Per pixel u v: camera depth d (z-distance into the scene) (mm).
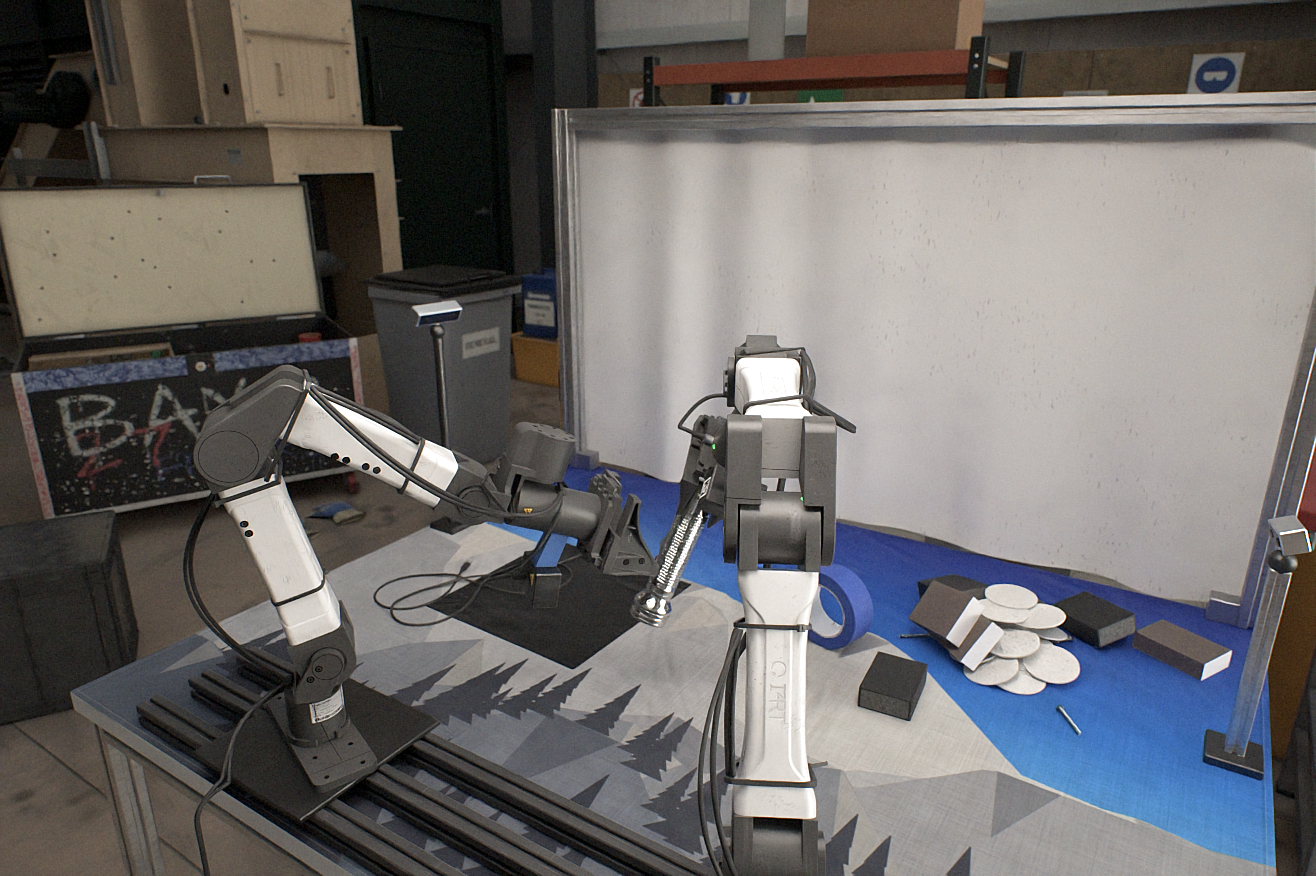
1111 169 1322
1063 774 1026
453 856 904
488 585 1460
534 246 7194
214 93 4311
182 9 4752
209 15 4173
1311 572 2100
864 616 1240
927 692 1180
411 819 943
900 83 2730
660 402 1881
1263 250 1246
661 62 6120
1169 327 1338
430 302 3814
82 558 2361
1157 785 1009
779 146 1598
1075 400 1438
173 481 3484
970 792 997
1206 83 4279
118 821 1239
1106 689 1188
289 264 4111
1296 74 4086
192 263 3904
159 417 3395
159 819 2025
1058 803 981
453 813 928
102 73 4801
